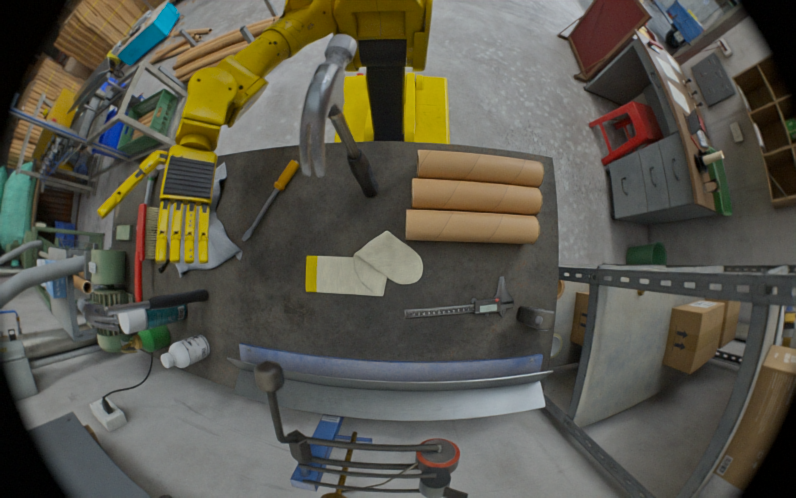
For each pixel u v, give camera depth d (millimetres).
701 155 553
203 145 254
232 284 467
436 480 198
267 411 538
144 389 401
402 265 467
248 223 472
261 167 476
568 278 532
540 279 470
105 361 396
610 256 1325
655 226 1261
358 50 454
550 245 473
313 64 1366
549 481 294
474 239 430
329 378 399
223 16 1407
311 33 343
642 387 409
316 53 1371
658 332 415
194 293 418
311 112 152
